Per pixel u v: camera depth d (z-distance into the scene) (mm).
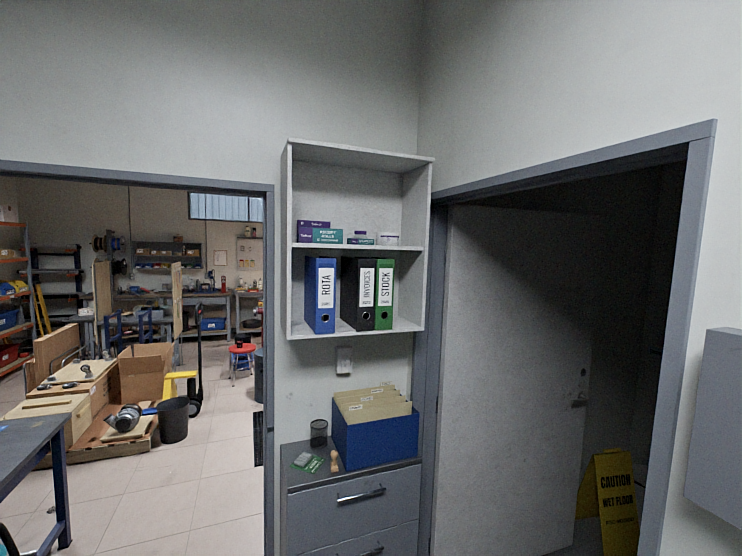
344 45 1431
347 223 1504
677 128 623
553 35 887
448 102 1349
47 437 1714
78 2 1110
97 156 1172
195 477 2567
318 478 1300
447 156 1359
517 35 1004
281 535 1471
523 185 1051
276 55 1341
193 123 1265
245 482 2531
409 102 1565
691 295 608
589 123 796
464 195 1311
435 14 1437
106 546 1972
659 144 651
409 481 1440
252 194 1408
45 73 1100
